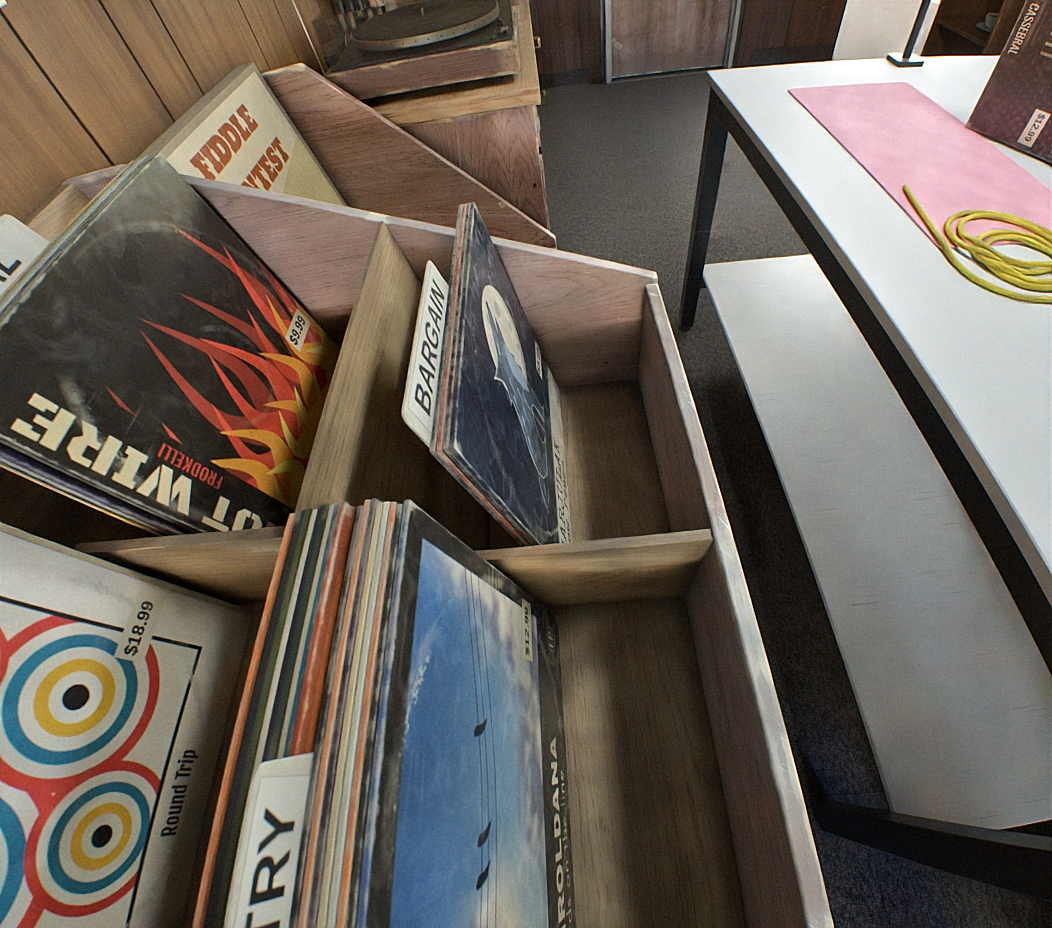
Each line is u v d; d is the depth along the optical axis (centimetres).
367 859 18.1
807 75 94.6
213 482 39.9
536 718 39.7
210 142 59.6
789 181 71.5
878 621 81.3
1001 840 41.7
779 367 116.7
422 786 22.6
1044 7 57.9
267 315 50.3
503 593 38.7
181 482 37.0
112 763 31.3
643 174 224.7
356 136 82.4
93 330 32.4
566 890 37.3
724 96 92.8
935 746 69.6
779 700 96.2
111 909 28.3
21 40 37.7
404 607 24.8
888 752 70.1
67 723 29.3
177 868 33.4
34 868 25.1
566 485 61.6
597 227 202.2
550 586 46.8
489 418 37.3
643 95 282.3
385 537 26.6
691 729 45.3
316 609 23.9
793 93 88.9
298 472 50.2
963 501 45.1
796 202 72.1
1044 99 63.9
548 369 66.8
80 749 29.6
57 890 25.8
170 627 38.0
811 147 76.2
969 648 76.7
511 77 84.1
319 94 76.2
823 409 108.1
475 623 32.5
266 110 72.2
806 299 129.6
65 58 42.3
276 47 82.7
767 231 188.1
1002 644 76.2
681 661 48.9
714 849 39.7
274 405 48.8
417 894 20.2
